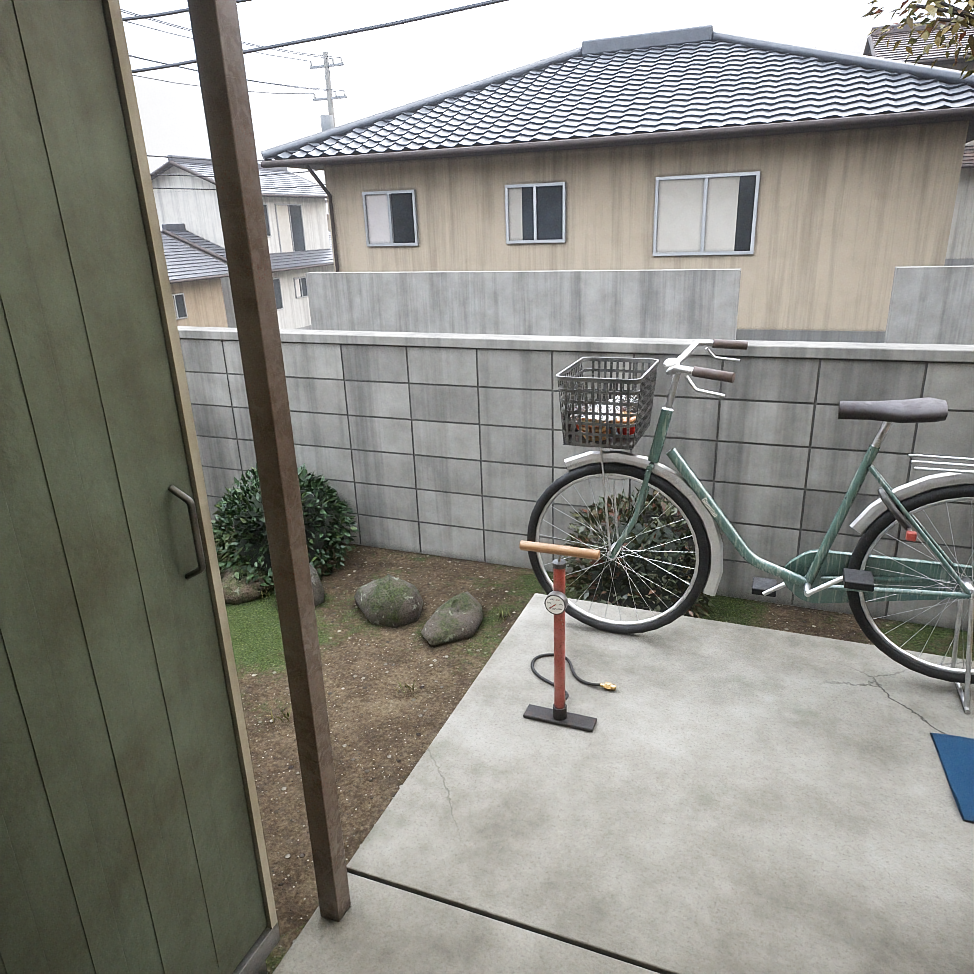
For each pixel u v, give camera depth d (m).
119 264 1.087
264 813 2.441
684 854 1.802
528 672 2.538
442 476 4.089
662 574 3.219
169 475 1.212
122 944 1.218
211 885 1.405
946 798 1.951
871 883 1.714
